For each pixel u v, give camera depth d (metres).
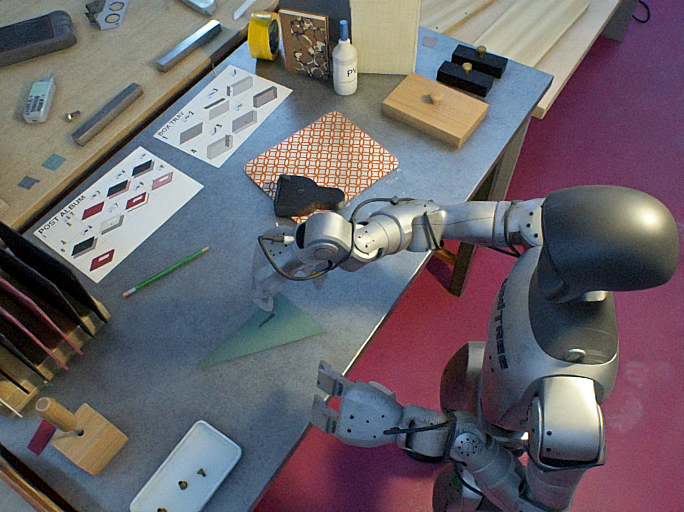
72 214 1.150
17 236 0.912
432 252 1.091
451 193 1.148
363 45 1.286
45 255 0.889
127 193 1.174
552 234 0.583
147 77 1.411
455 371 1.194
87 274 1.072
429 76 1.335
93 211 1.152
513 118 1.254
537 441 0.669
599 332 0.690
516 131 1.244
